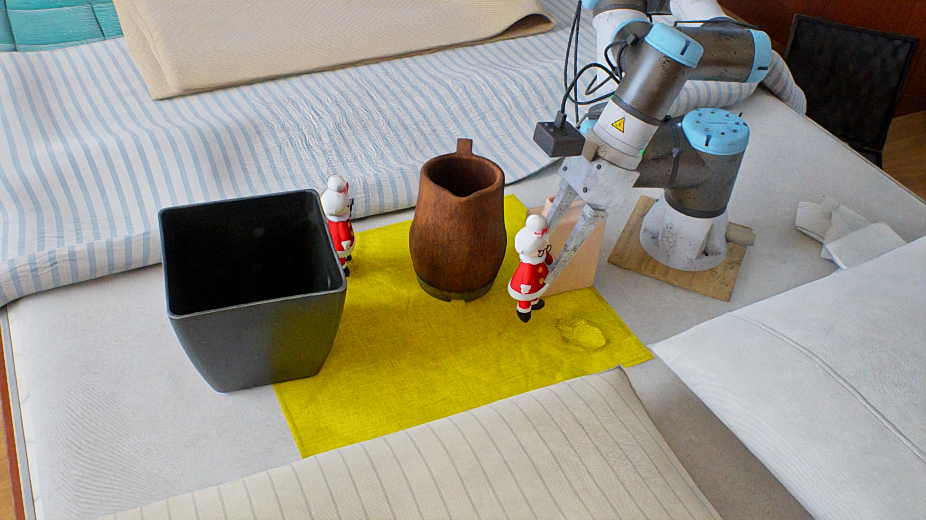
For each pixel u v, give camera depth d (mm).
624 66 994
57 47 1589
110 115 1412
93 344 1064
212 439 970
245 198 1035
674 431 1019
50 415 974
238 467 944
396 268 1208
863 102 2395
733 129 1133
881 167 2343
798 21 2381
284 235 1081
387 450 859
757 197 1394
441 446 859
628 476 844
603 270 1233
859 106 2396
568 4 1849
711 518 826
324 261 1030
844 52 2364
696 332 1030
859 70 2373
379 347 1092
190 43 1549
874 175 1454
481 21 1711
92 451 942
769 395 939
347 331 1110
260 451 962
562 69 1536
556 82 1520
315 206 1061
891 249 1273
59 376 1017
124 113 1419
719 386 971
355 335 1105
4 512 1481
